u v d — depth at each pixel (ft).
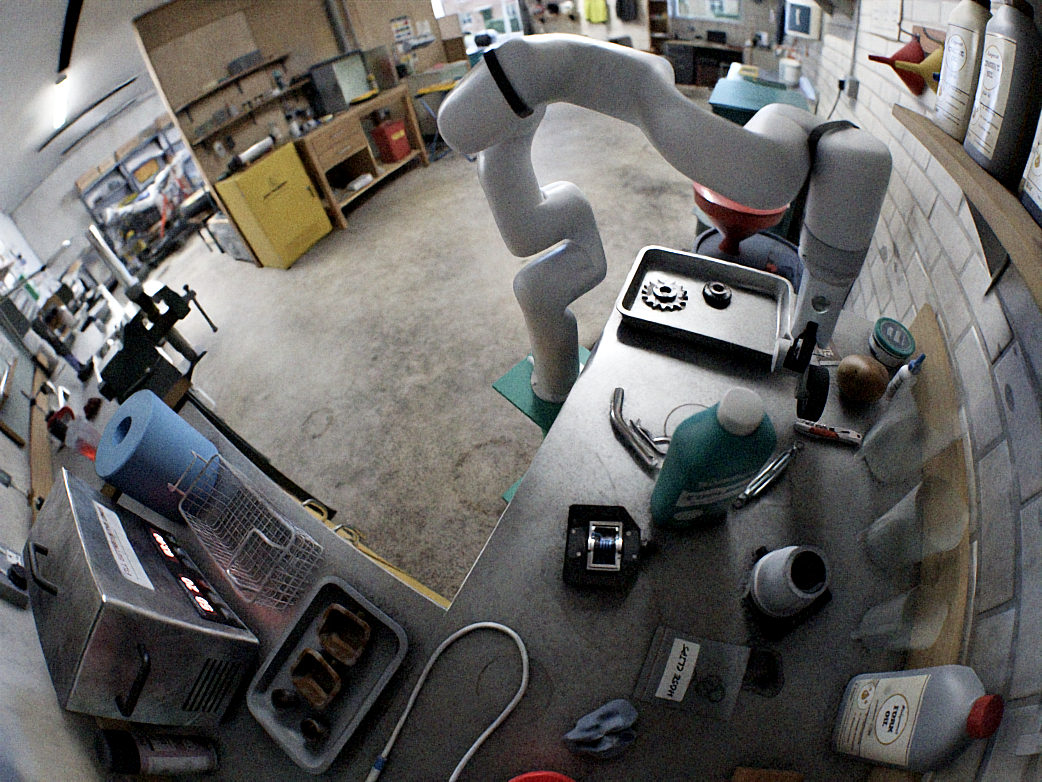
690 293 2.299
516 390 2.890
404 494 4.999
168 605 1.025
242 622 1.428
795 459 1.573
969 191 0.564
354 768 1.053
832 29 3.637
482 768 1.047
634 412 1.882
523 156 1.687
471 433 5.413
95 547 0.884
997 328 0.955
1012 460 0.749
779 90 5.354
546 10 16.436
